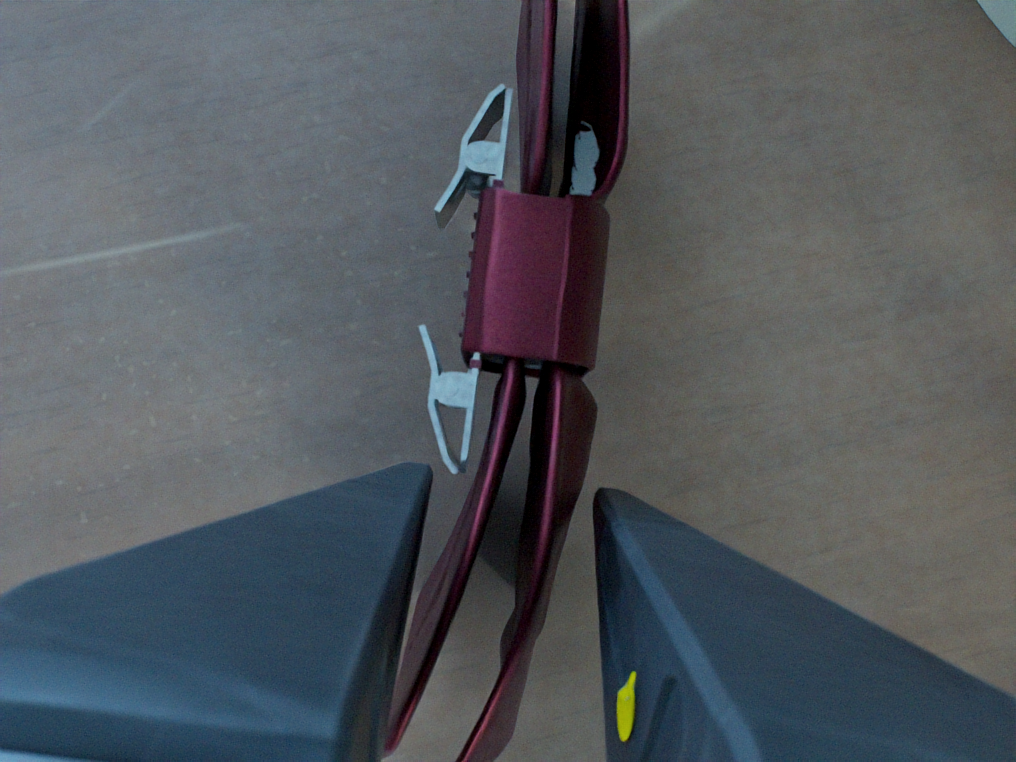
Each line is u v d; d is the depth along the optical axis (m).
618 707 0.070
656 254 0.128
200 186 0.126
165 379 0.123
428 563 0.122
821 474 0.127
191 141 0.126
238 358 0.124
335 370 0.124
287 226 0.126
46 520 0.120
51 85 0.126
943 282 0.130
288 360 0.124
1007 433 0.129
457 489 0.124
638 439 0.126
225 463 0.122
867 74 0.133
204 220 0.125
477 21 0.130
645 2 0.132
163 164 0.126
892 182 0.131
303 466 0.123
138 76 0.127
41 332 0.122
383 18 0.129
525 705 0.121
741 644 0.056
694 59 0.131
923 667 0.056
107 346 0.123
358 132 0.128
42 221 0.124
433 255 0.126
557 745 0.121
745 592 0.067
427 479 0.093
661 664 0.059
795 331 0.128
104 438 0.122
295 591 0.054
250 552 0.060
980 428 0.128
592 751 0.121
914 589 0.126
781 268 0.129
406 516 0.075
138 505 0.121
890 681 0.053
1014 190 0.132
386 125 0.128
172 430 0.122
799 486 0.126
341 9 0.129
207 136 0.126
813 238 0.130
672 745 0.056
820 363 0.128
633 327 0.127
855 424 0.127
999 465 0.128
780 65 0.132
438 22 0.130
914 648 0.059
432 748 0.120
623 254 0.128
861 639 0.060
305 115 0.127
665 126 0.130
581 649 0.122
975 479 0.128
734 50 0.132
